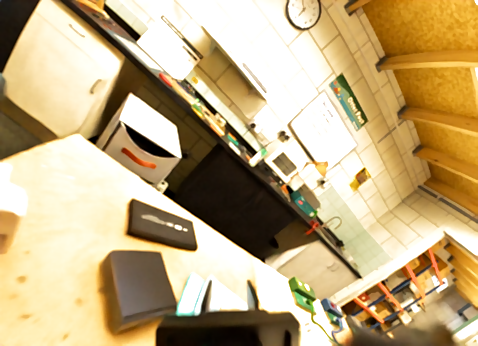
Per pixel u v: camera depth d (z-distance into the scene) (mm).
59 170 264
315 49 1614
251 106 1799
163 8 1318
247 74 1418
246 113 1825
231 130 1874
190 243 373
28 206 201
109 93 1192
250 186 1594
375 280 2373
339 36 1577
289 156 1715
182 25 1400
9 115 1080
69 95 1075
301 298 570
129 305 203
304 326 491
